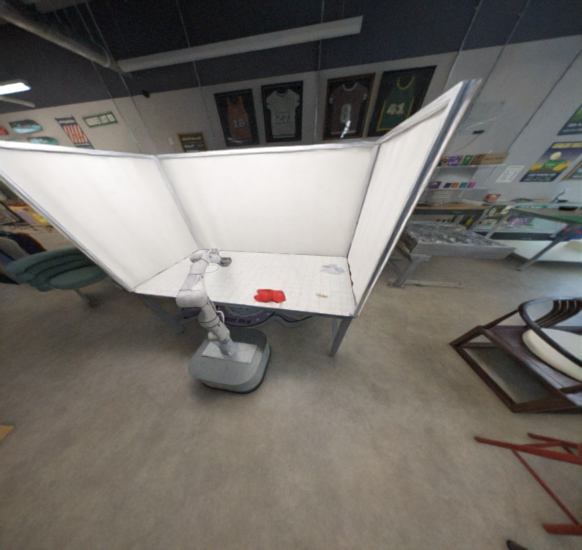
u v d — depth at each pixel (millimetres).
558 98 2173
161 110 2959
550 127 2354
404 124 576
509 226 3057
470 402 1105
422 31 2002
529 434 957
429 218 3472
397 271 2173
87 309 2013
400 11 1937
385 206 720
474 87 329
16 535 737
